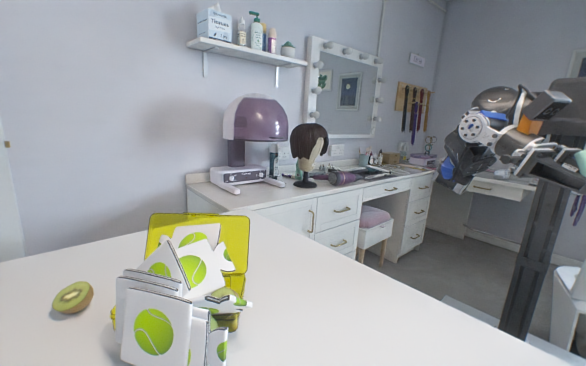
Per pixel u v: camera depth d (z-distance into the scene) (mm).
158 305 351
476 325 506
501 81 2516
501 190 2004
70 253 673
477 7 2590
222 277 502
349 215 1623
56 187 1086
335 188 1491
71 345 416
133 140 1225
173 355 346
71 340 425
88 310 489
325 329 476
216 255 521
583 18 2093
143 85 1205
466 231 2870
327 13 1794
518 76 2421
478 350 449
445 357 432
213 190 1322
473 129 515
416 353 437
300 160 1468
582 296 1267
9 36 921
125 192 1249
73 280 571
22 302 500
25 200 1035
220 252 527
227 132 1220
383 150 2595
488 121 490
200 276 490
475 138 506
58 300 471
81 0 1017
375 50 2197
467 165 564
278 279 614
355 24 1985
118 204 1241
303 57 1743
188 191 1397
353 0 1921
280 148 1731
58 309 459
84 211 1163
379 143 2524
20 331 436
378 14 2127
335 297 563
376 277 644
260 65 1557
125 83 1160
